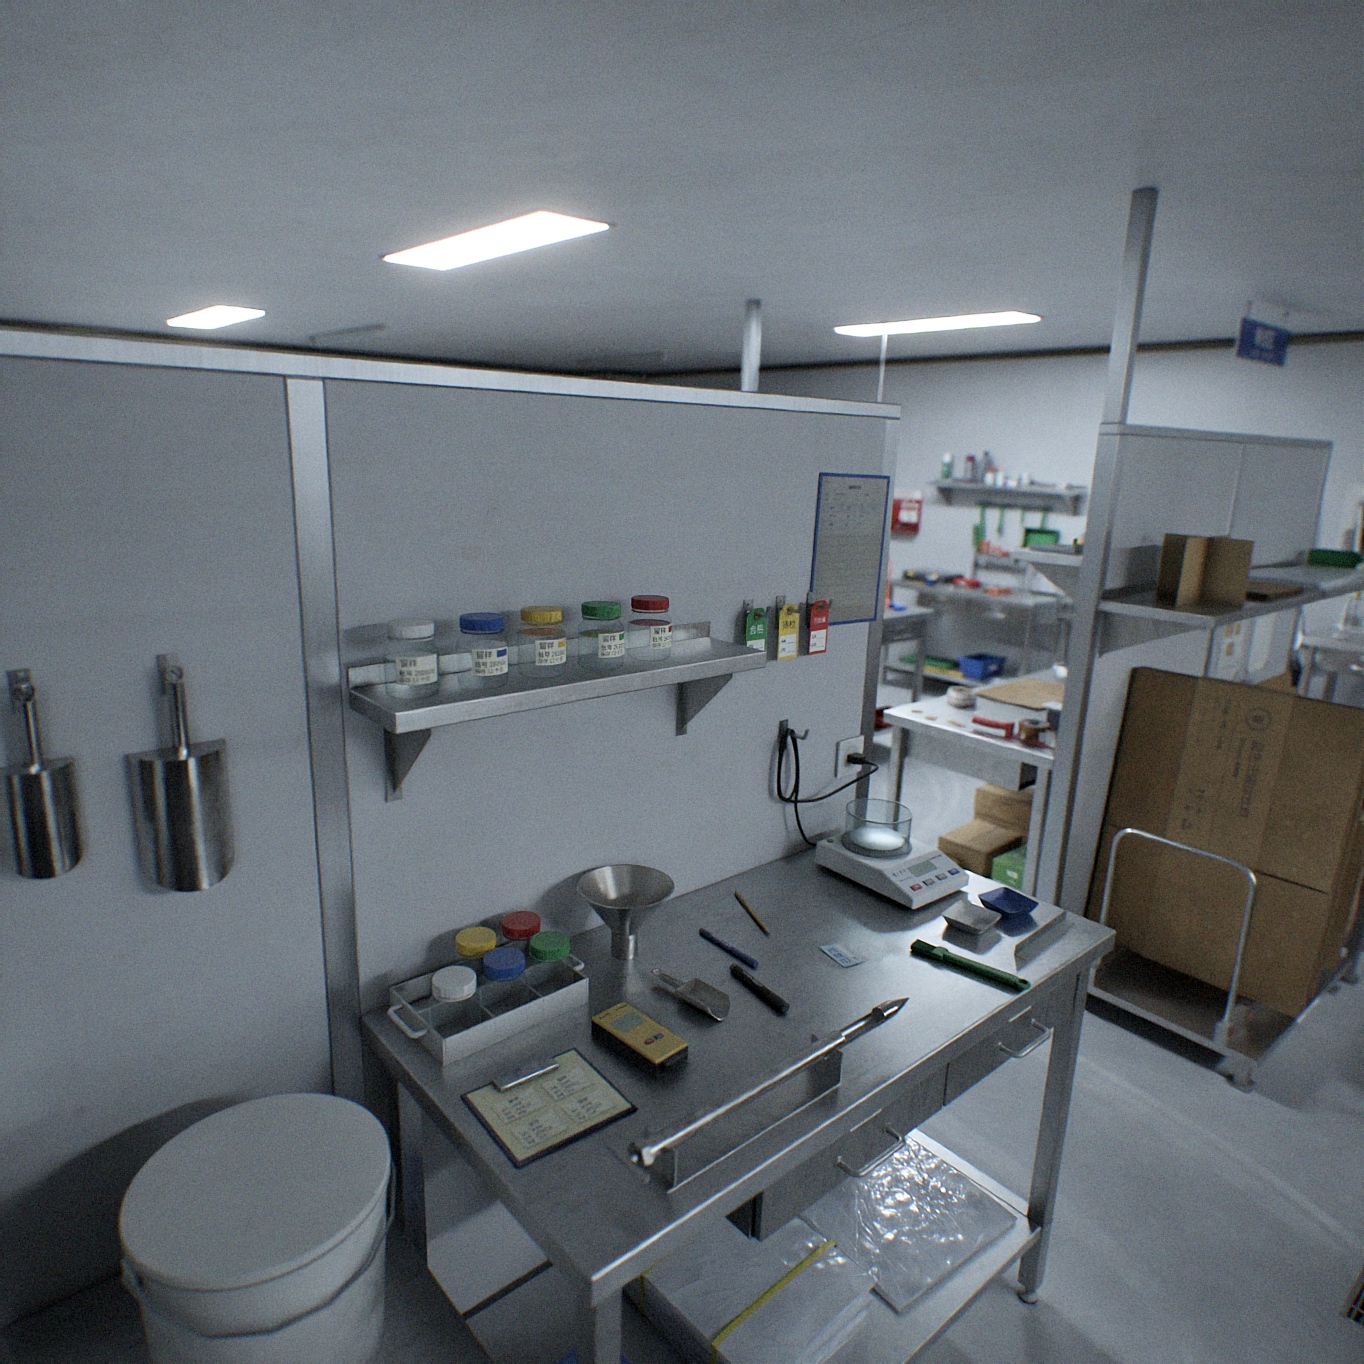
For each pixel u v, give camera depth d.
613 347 7.048
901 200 2.682
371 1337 1.125
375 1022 1.405
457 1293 1.668
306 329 6.491
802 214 2.878
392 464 1.285
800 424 1.789
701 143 2.234
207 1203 1.055
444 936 1.497
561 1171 1.129
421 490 1.320
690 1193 1.102
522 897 1.583
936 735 3.216
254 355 1.144
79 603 1.078
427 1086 1.270
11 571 1.030
